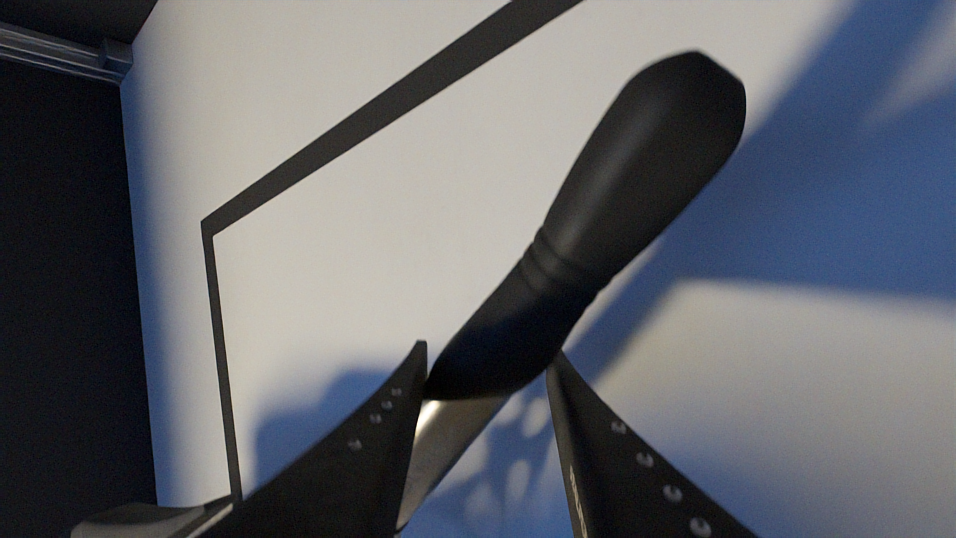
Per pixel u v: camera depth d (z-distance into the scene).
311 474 0.094
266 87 0.407
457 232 0.275
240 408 0.441
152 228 0.576
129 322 0.594
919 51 0.153
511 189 0.251
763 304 0.181
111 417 0.560
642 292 0.209
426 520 0.293
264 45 0.408
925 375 0.153
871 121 0.161
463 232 0.272
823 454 0.170
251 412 0.428
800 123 0.173
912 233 0.155
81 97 0.612
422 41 0.291
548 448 0.239
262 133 0.412
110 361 0.572
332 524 0.082
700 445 0.195
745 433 0.185
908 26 0.155
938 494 0.151
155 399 0.575
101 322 0.574
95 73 0.620
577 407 0.122
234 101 0.443
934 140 0.151
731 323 0.187
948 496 0.150
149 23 0.575
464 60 0.270
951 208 0.149
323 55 0.355
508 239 0.253
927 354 0.153
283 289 0.393
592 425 0.115
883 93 0.159
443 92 0.281
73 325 0.554
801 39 0.173
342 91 0.341
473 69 0.266
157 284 0.567
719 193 0.190
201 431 0.494
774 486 0.179
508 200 0.253
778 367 0.178
